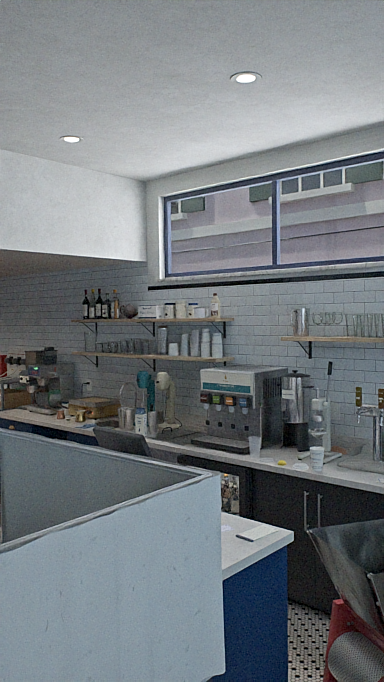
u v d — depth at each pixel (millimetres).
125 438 2647
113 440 2723
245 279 4630
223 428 4317
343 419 4105
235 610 2154
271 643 2337
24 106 3402
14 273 6557
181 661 1636
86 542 1372
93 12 2367
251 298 4598
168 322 5214
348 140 4006
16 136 3958
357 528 2839
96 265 5702
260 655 2280
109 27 2491
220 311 4812
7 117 3583
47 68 2890
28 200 4422
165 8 2344
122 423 4949
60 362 6231
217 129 3868
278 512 3702
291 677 2962
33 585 1259
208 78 3038
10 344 6981
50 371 5896
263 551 2251
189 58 2800
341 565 2544
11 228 4317
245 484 3788
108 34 2552
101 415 5434
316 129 3896
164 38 2596
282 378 4081
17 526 2512
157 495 1589
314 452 3516
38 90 3167
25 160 4398
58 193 4625
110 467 2126
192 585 1672
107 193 5002
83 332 6035
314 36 2596
